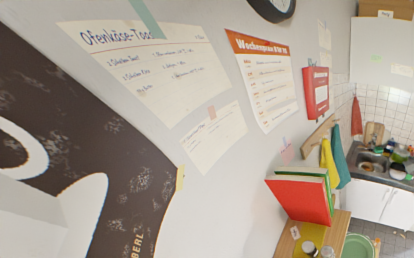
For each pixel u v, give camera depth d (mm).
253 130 179
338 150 689
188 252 138
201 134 63
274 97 149
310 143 429
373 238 1881
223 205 202
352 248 822
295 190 306
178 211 96
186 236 128
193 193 119
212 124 69
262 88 90
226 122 97
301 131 357
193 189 115
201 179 124
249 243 318
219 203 190
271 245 430
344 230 476
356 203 1537
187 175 87
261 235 363
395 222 1710
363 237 825
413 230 1784
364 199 1430
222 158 148
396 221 1681
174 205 83
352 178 1163
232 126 119
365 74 306
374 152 1187
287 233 474
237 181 216
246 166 222
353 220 1953
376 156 1205
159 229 59
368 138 1139
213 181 154
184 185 90
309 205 365
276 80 93
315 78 163
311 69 106
